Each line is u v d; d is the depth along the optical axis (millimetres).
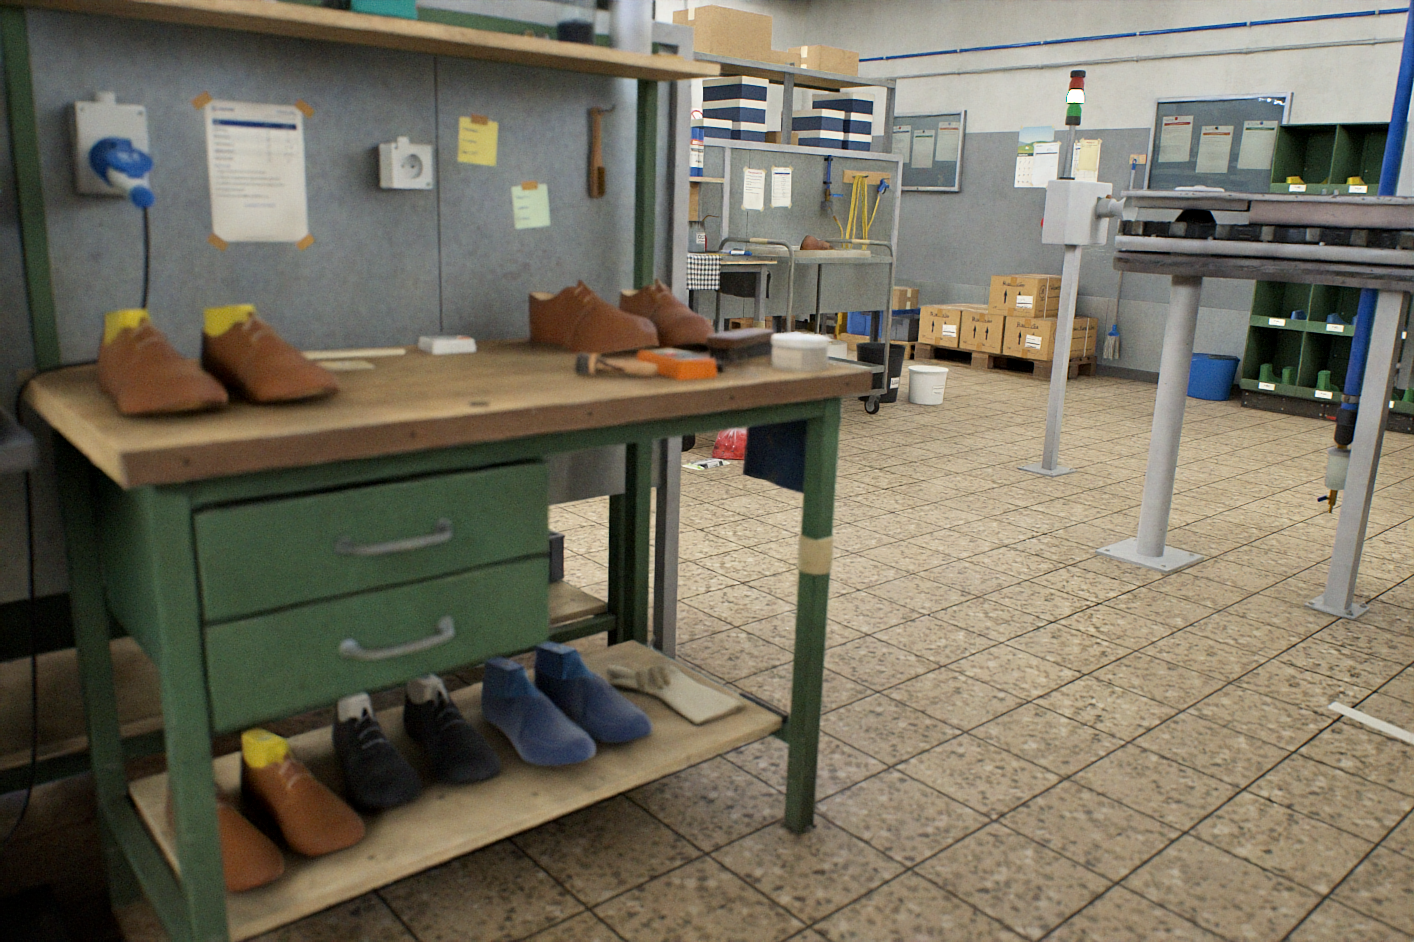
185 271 1643
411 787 1595
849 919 1718
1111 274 7709
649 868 1834
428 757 1758
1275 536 3924
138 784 1643
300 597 1236
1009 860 1890
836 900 1765
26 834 1857
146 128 1507
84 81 1503
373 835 1537
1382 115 6270
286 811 1512
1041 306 7537
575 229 2083
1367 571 3555
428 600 1346
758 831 1955
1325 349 6577
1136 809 2066
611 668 2095
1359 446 3067
